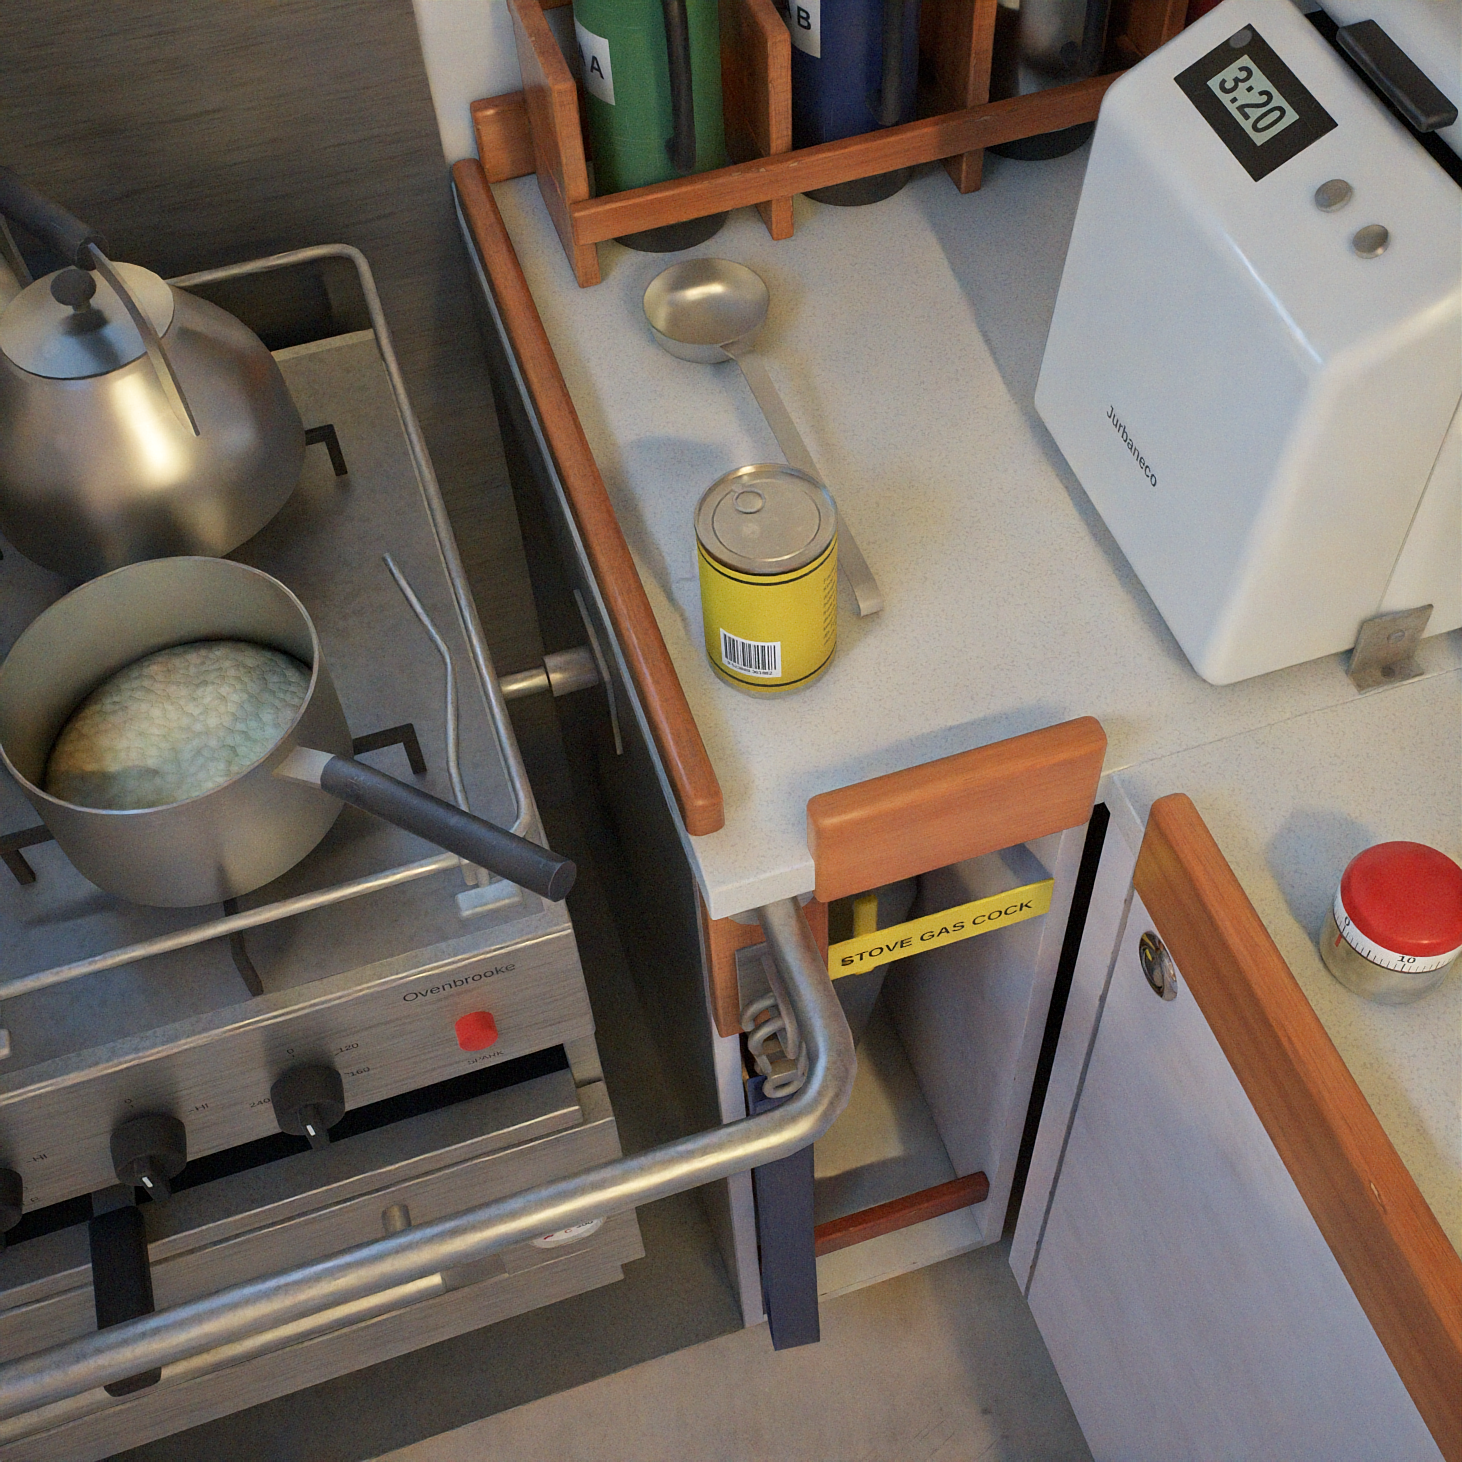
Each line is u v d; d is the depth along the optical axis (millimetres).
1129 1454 1384
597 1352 1576
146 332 938
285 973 923
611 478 1106
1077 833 1077
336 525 1111
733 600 938
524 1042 1017
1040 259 1213
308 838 909
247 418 1020
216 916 945
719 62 1158
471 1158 1117
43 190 1198
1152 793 952
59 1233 1073
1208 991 897
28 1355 830
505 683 1143
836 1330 1683
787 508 941
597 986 1792
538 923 936
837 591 1044
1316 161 846
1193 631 961
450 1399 1558
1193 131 890
